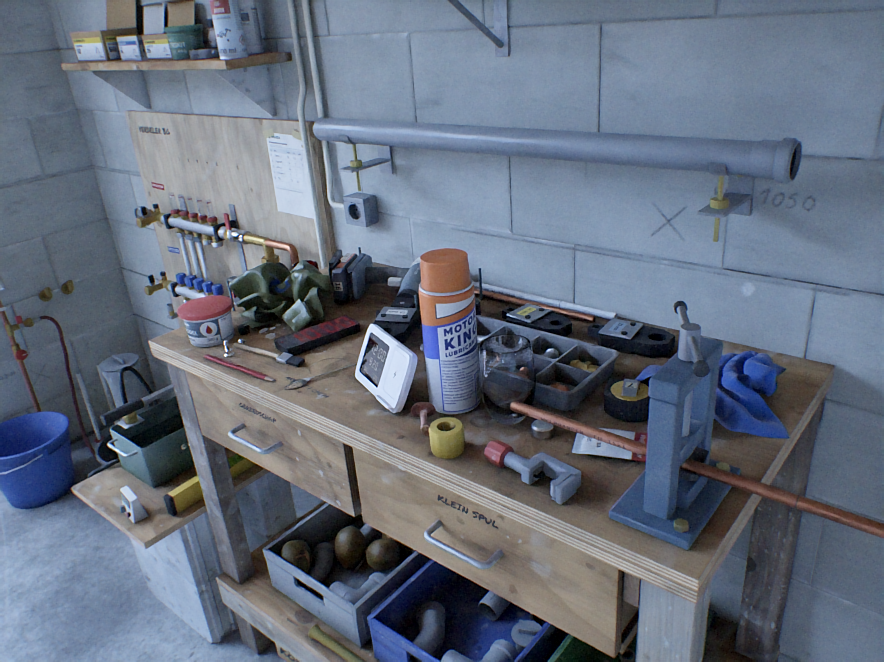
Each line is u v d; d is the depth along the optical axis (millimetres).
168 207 2316
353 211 1721
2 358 2505
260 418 1283
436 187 1562
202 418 1444
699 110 1140
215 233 2047
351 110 1642
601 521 852
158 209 2260
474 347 1067
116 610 1959
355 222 1708
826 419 1195
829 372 1128
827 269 1105
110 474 1830
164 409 1919
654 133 1202
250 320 1480
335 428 1110
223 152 2001
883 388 1118
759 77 1066
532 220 1430
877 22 949
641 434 995
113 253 2731
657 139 1092
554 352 1211
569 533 858
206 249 2261
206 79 1956
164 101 2132
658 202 1243
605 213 1318
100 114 2415
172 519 1645
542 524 884
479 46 1358
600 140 1146
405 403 1139
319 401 1165
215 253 2234
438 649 1439
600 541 830
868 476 1185
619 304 1372
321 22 1599
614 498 889
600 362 1186
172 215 2190
